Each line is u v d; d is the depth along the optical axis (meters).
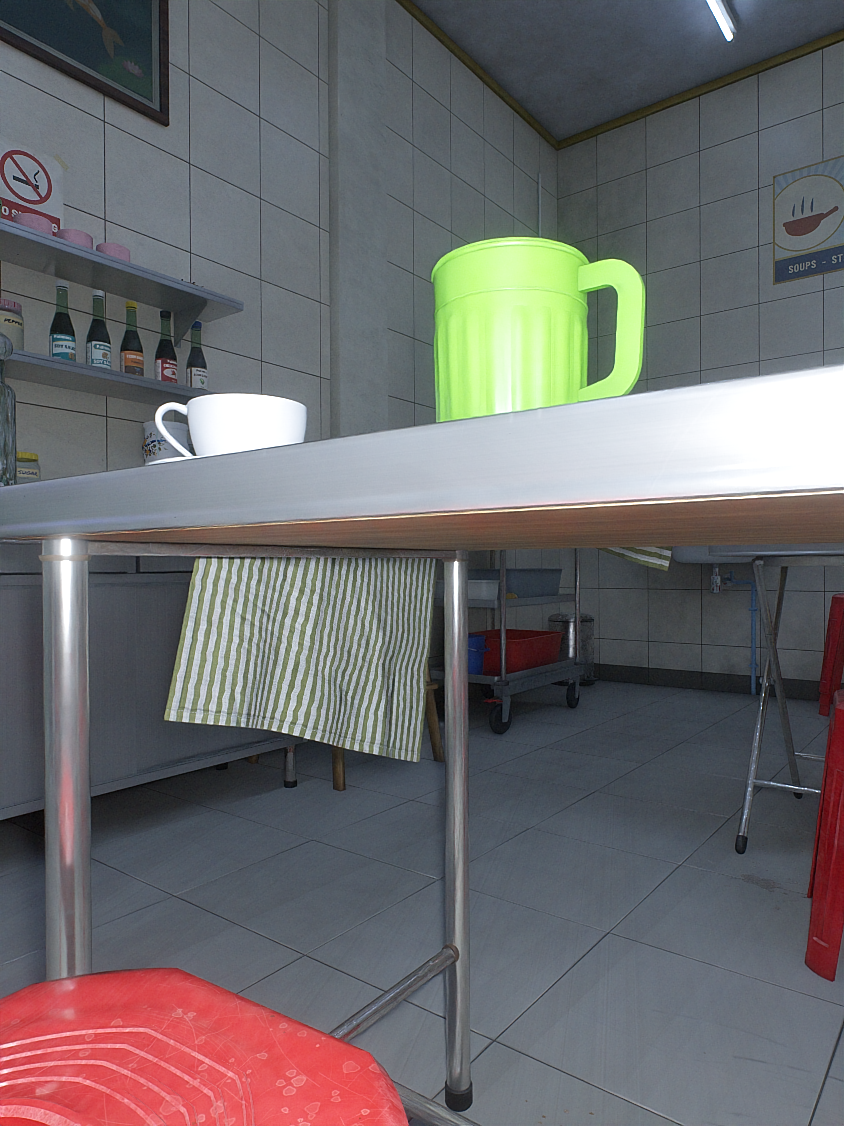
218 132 2.628
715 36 3.714
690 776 2.438
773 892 1.572
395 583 0.915
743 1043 1.076
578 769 2.531
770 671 2.003
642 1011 1.155
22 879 1.660
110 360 2.165
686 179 4.155
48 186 2.156
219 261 2.631
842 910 1.237
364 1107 0.333
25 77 2.107
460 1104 0.943
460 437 0.286
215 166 2.618
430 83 3.609
